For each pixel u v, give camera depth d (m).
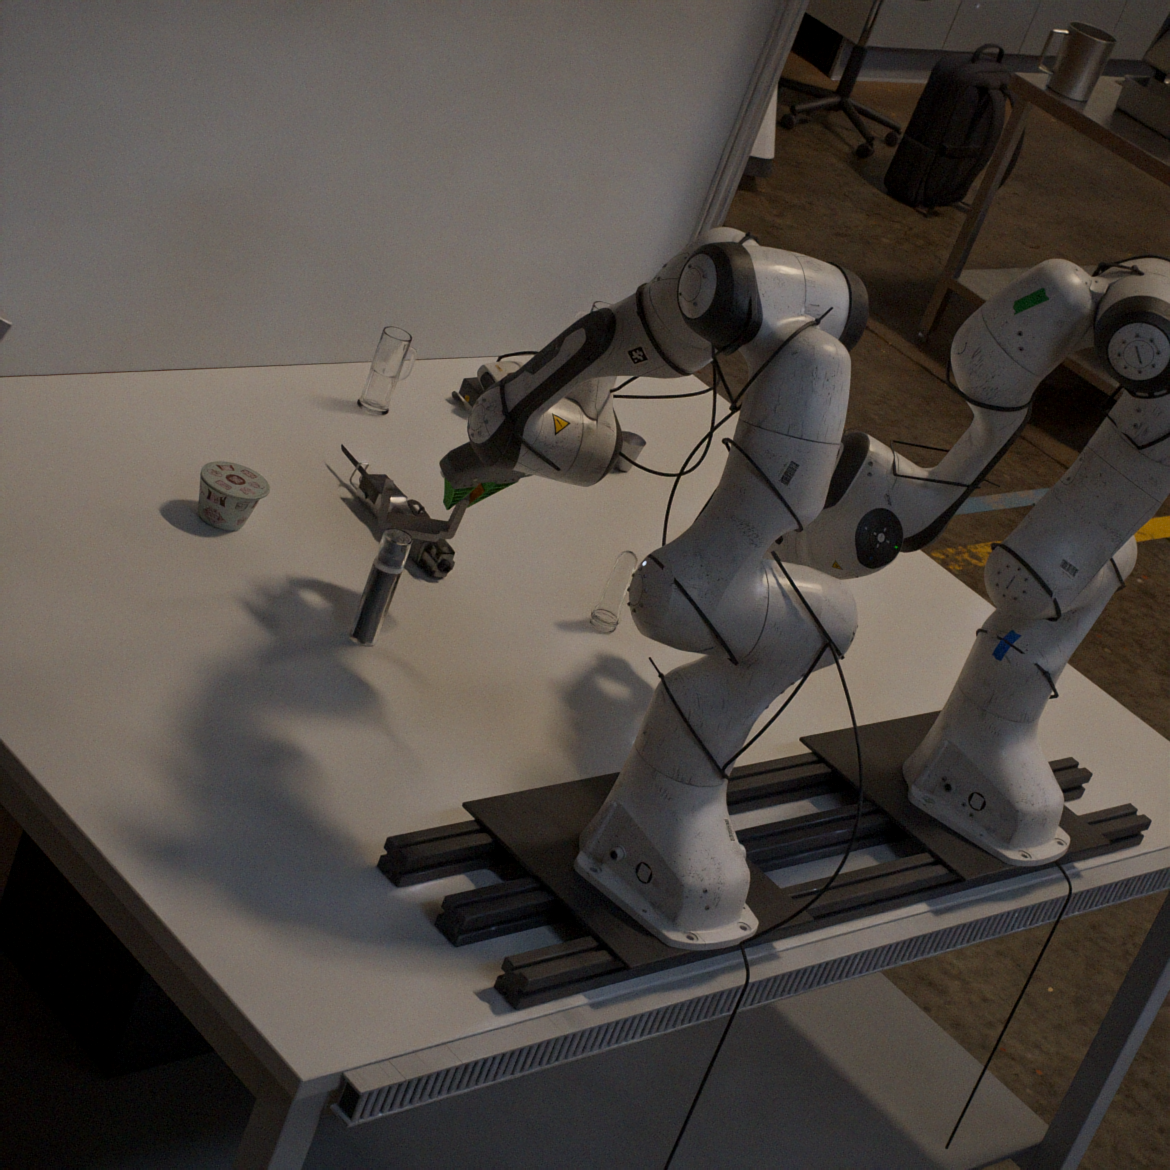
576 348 3.145
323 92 3.826
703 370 6.951
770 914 3.130
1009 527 6.740
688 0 4.201
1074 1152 4.100
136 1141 3.468
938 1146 4.028
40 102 3.530
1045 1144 4.119
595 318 3.137
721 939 3.034
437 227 4.115
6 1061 3.516
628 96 4.229
